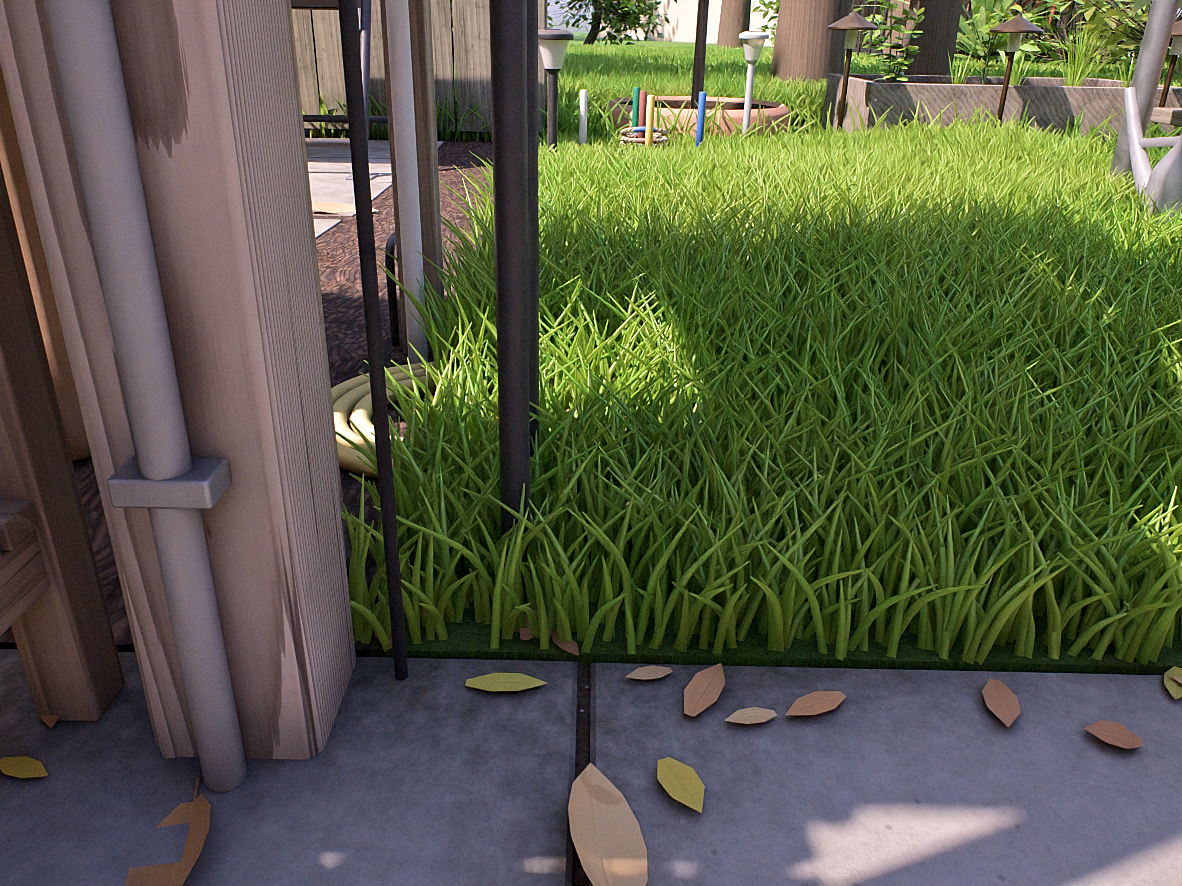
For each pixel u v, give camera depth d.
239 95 0.357
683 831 0.447
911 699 0.538
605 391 0.729
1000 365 0.838
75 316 0.384
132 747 0.491
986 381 0.798
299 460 0.440
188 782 0.470
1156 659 0.571
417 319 1.010
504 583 0.585
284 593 0.442
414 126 0.935
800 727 0.515
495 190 0.527
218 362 0.392
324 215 1.822
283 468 0.420
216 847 0.433
